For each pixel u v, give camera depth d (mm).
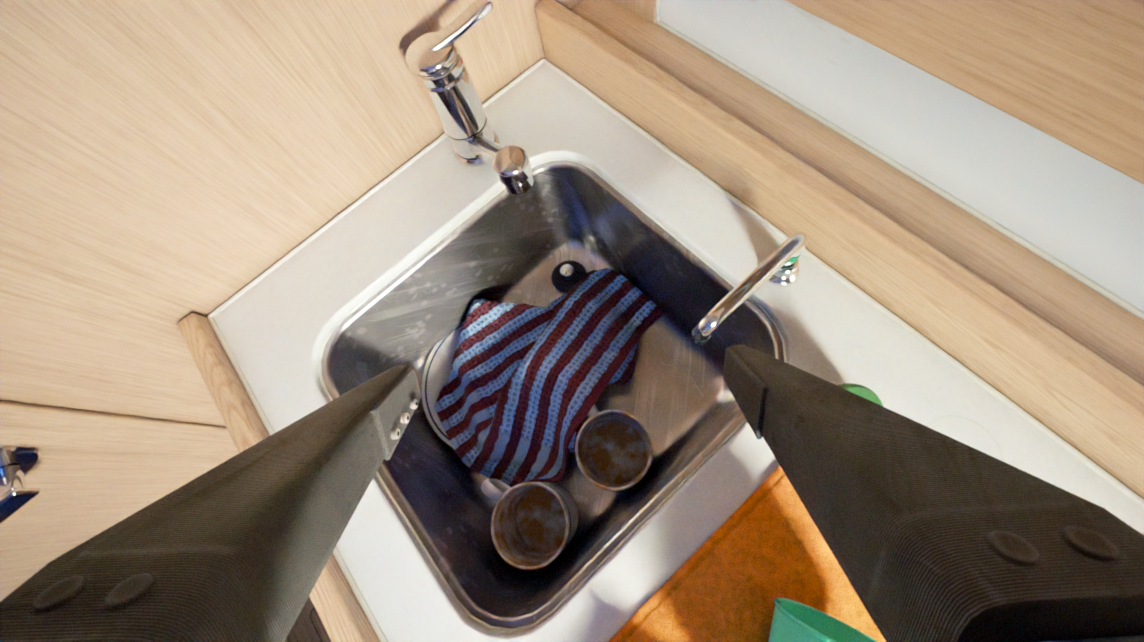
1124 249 302
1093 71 132
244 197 422
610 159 479
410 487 419
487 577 409
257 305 478
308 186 458
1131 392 275
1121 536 50
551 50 523
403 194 503
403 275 480
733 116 394
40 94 287
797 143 414
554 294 621
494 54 499
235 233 440
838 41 357
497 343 578
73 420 452
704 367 554
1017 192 330
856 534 64
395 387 106
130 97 318
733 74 455
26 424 422
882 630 60
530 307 573
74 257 362
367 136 464
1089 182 292
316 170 452
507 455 528
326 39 377
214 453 633
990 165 332
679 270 472
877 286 371
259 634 60
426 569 360
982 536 52
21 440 429
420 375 604
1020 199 332
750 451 357
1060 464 323
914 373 360
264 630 61
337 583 353
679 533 343
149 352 466
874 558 60
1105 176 283
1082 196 300
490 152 344
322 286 474
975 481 60
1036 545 50
